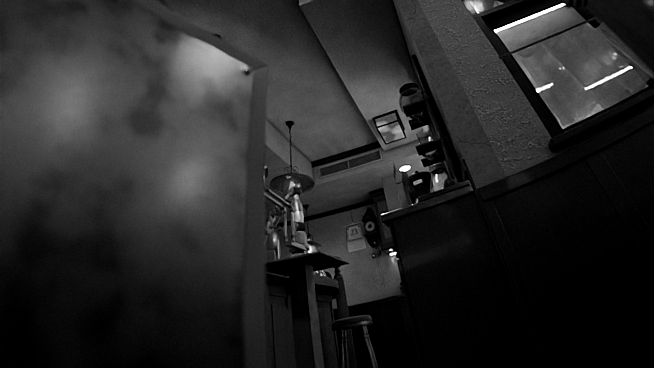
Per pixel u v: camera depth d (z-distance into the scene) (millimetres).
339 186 3932
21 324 85
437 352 738
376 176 3929
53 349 88
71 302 109
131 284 139
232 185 243
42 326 91
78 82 190
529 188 997
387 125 3268
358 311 3358
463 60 1503
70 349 94
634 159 925
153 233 170
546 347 640
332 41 2542
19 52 163
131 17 263
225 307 170
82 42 209
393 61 2830
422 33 1713
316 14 2345
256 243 222
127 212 166
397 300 3355
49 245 119
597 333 618
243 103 314
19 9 176
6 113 138
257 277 202
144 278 147
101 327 112
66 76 184
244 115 305
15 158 129
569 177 973
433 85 1453
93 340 104
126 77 226
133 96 221
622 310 634
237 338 160
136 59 243
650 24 279
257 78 355
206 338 147
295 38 2643
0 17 161
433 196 1115
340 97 3247
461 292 851
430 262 949
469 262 913
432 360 724
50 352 86
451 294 855
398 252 1014
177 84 264
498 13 1684
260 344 166
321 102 3242
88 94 191
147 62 251
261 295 194
